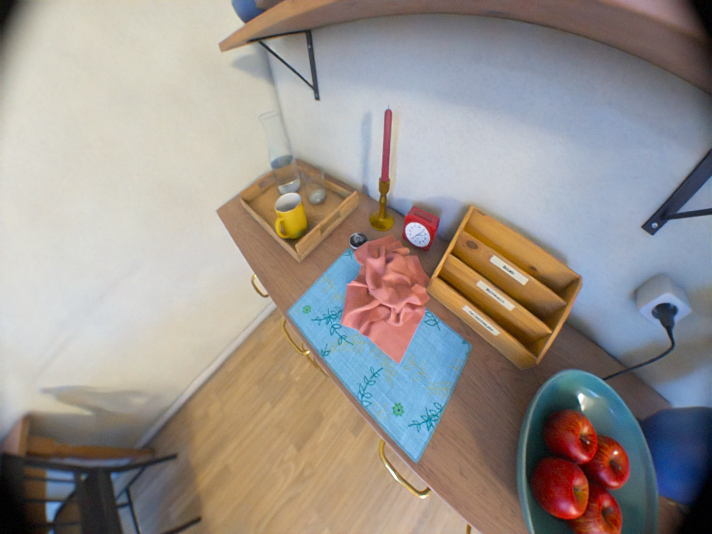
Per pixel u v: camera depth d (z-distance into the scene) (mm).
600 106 160
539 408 237
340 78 463
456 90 301
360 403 307
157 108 424
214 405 952
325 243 533
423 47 294
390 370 335
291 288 455
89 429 492
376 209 603
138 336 620
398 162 494
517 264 344
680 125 91
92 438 508
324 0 170
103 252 435
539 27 168
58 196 288
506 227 329
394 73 362
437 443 261
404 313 390
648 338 203
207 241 750
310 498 709
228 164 688
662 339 180
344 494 717
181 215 620
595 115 170
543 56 183
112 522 320
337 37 393
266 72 631
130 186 446
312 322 400
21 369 252
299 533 621
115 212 433
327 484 744
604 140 174
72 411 420
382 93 410
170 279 670
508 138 281
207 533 582
